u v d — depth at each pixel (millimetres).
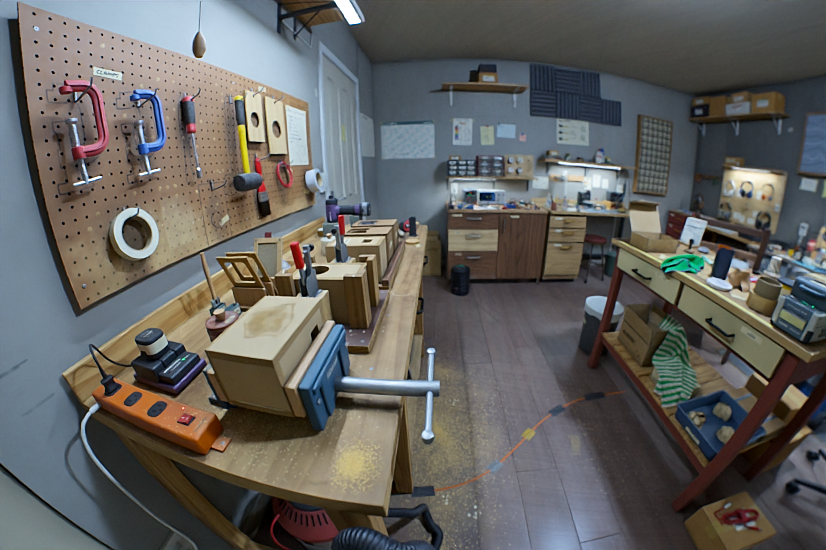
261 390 304
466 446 1148
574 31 1695
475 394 1469
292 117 1141
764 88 1421
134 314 459
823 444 534
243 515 684
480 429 1237
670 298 895
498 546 697
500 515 814
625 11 1226
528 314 2266
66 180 277
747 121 1732
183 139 562
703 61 1496
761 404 431
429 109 2828
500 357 1766
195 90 567
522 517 792
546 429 1186
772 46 887
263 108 911
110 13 277
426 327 2163
